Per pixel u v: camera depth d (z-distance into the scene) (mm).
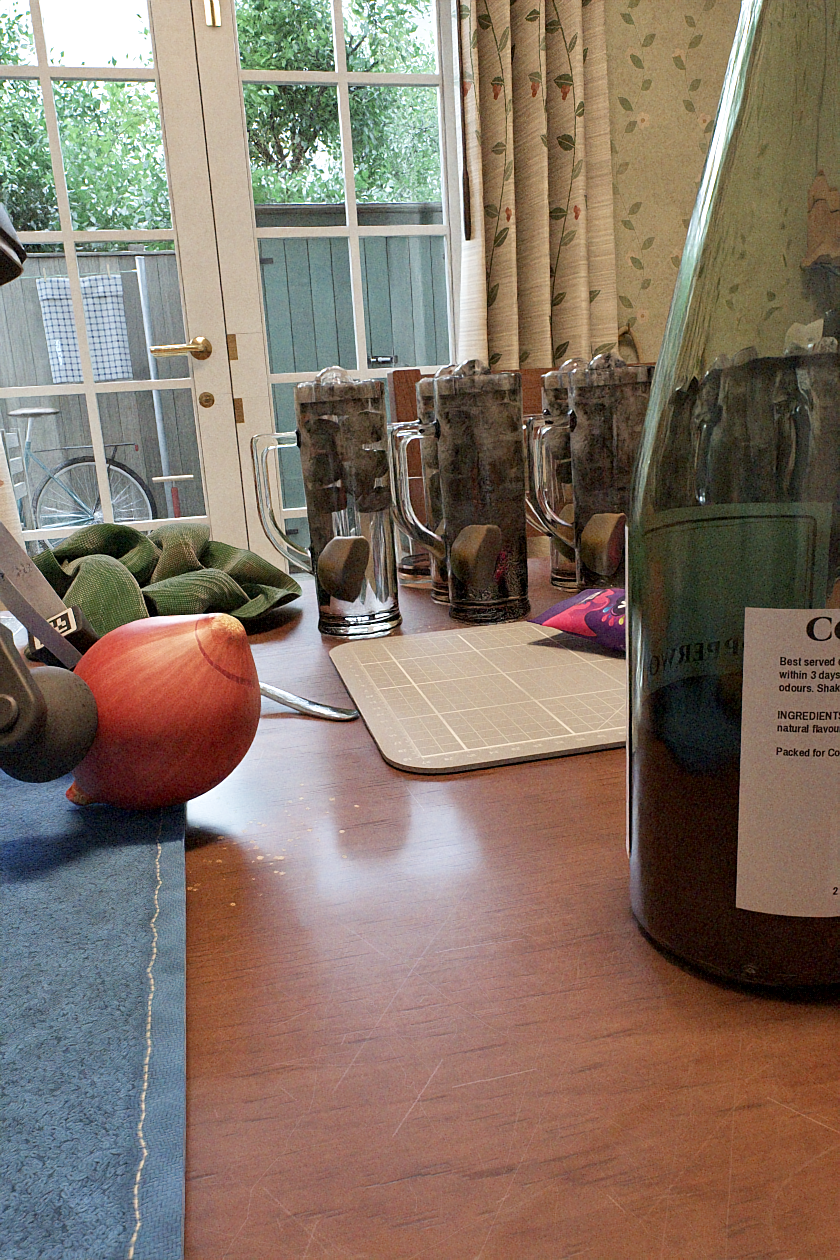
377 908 280
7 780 385
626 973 242
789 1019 221
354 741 419
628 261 2142
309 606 706
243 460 2257
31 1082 207
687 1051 212
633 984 237
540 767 378
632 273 2151
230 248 2140
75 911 278
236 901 288
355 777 379
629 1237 167
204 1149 192
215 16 2021
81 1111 198
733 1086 201
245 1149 192
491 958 251
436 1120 196
